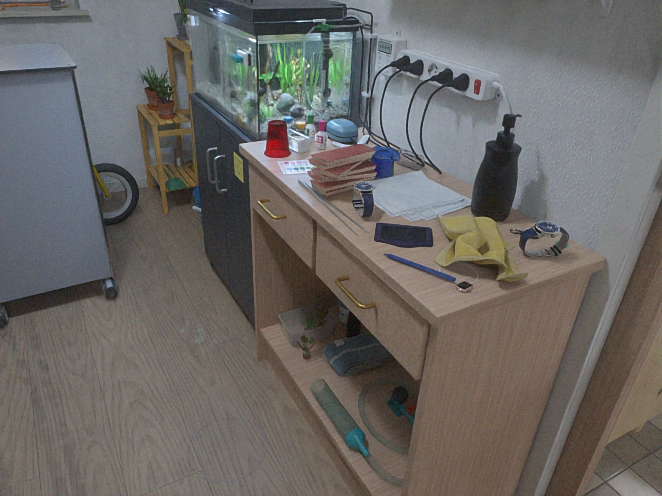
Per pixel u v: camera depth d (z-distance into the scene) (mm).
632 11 847
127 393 1646
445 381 920
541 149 1059
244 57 1388
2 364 1733
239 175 1628
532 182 1096
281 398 1652
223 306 2049
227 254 1955
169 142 2935
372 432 1379
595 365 1097
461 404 985
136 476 1396
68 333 1878
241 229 1732
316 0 1528
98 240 1946
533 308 950
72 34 2475
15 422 1533
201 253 2383
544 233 921
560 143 1017
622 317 1026
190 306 2041
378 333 992
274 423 1566
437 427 981
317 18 1382
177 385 1683
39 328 1896
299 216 1198
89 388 1657
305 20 1370
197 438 1509
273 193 1308
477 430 1066
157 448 1475
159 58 2708
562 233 933
